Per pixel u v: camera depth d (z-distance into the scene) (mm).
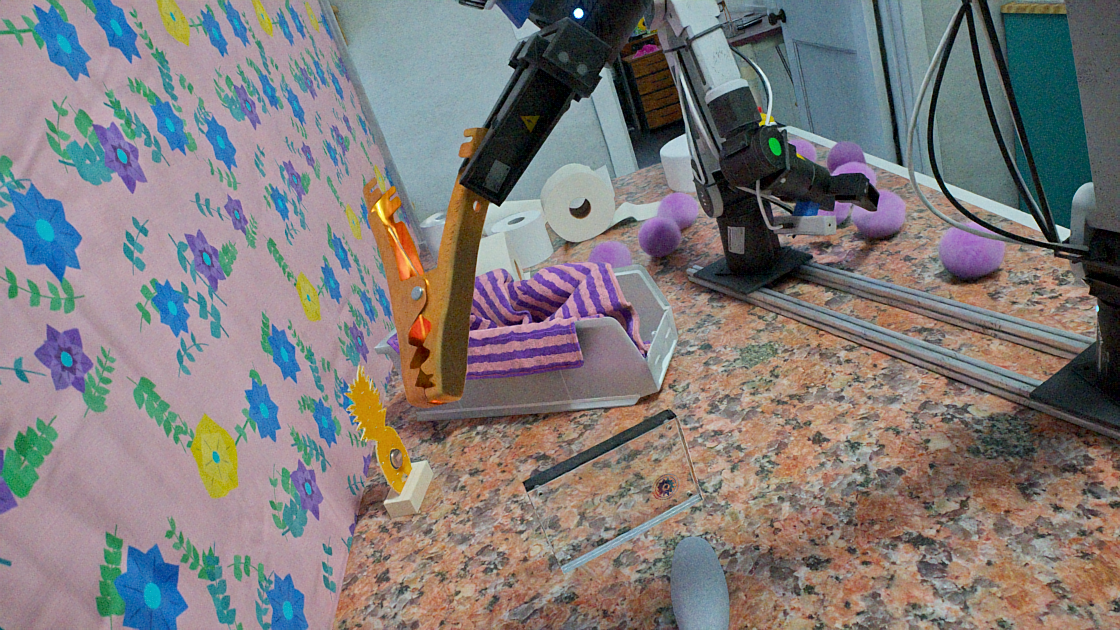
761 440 744
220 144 821
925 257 974
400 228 443
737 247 1030
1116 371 578
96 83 599
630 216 1537
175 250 645
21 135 483
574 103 2148
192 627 490
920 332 821
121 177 594
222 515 577
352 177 1390
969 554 537
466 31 2044
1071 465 578
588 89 348
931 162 547
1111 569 485
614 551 669
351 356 1035
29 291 445
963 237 872
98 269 524
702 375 893
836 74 2677
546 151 2196
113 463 470
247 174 874
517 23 375
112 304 527
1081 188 565
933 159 545
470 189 378
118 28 666
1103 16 458
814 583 563
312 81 1326
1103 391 599
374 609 698
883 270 980
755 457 724
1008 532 542
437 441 954
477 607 658
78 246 509
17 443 395
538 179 2228
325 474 806
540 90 374
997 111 2260
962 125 2269
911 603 517
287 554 658
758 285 1004
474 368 912
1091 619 459
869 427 706
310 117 1235
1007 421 649
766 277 1017
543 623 616
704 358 927
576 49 318
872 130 2479
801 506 643
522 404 946
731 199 1000
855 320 852
